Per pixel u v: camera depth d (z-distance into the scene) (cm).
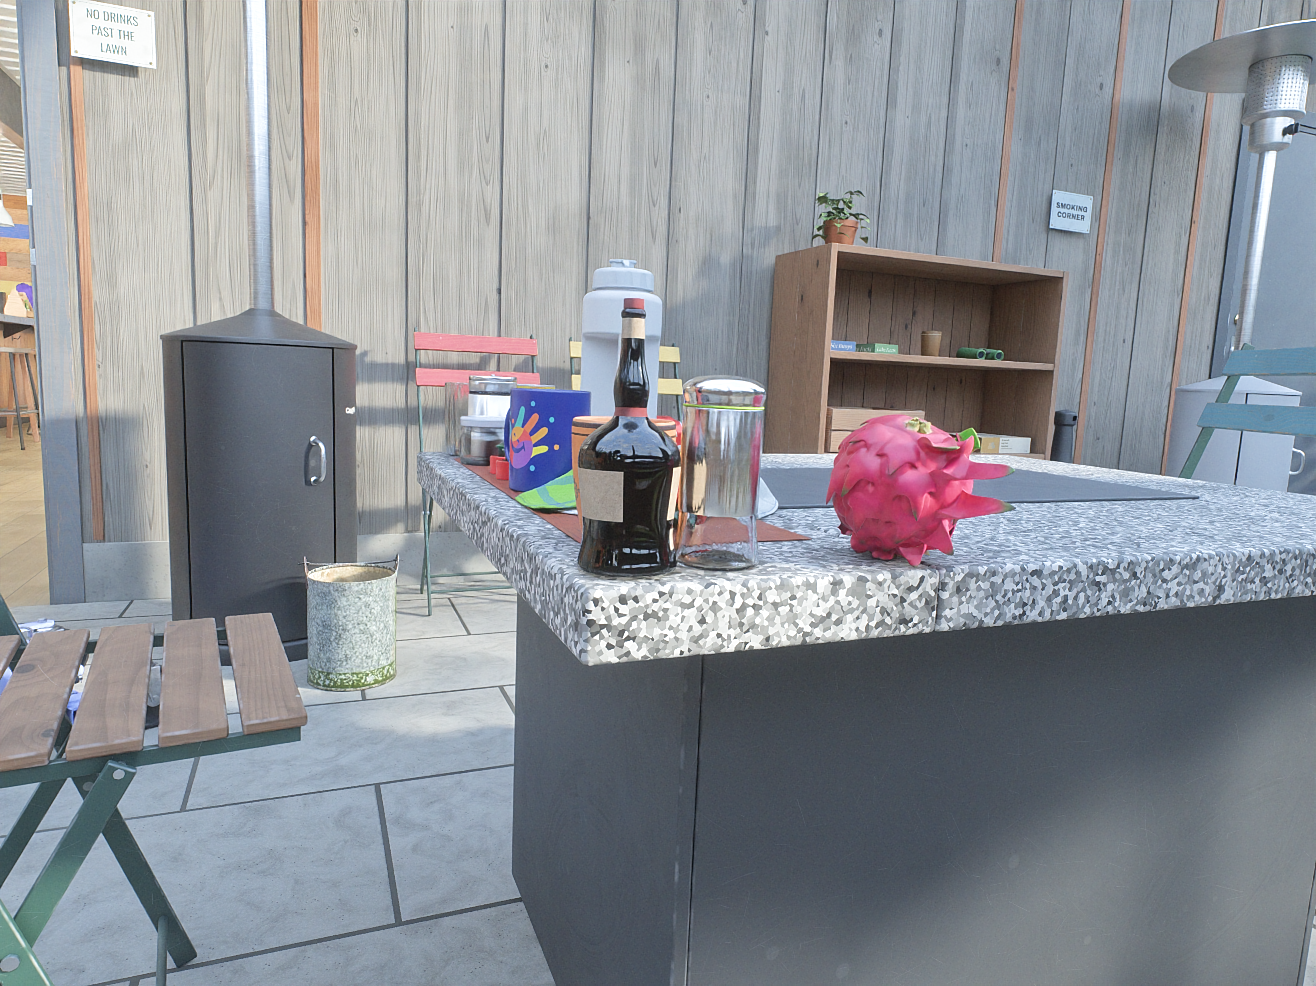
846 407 333.8
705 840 66.1
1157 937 90.3
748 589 50.4
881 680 70.7
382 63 261.4
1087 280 386.5
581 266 294.6
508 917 114.2
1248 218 421.1
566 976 94.7
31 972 61.5
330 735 167.8
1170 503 96.7
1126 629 81.5
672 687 65.6
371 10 258.2
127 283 243.8
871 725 70.9
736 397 50.8
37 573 281.3
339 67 257.0
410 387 277.6
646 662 70.6
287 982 100.5
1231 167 412.4
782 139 317.5
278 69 250.9
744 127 310.9
